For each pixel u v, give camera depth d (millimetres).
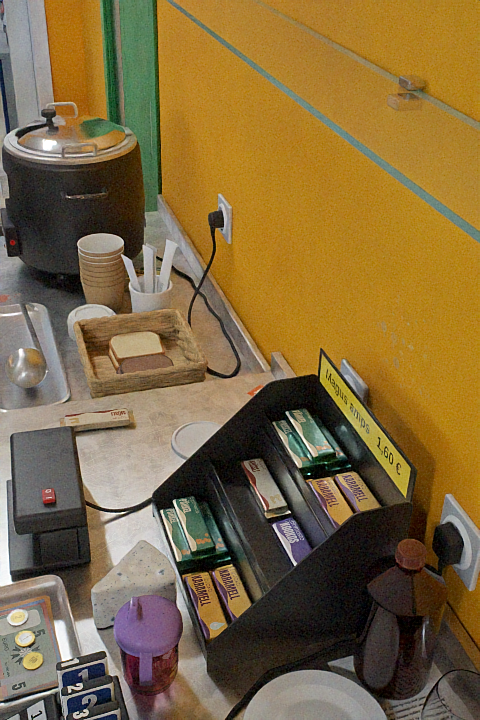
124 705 936
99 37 3109
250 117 1573
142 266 2108
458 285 952
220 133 1778
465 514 1002
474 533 979
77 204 1900
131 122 2804
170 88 2153
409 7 973
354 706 983
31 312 1892
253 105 1547
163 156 2347
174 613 975
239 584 1109
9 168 1917
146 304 1787
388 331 1139
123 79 2832
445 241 966
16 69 3582
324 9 1195
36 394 1625
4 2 3440
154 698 999
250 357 1710
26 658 1029
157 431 1435
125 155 1929
